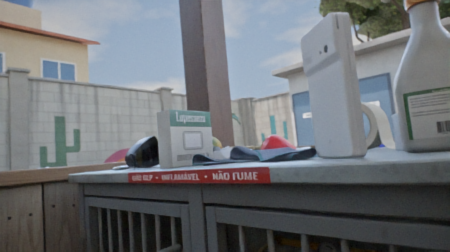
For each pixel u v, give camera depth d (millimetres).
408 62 319
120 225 593
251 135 9924
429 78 302
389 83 4929
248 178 333
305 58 391
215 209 401
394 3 7955
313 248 756
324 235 295
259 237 926
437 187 233
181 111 519
